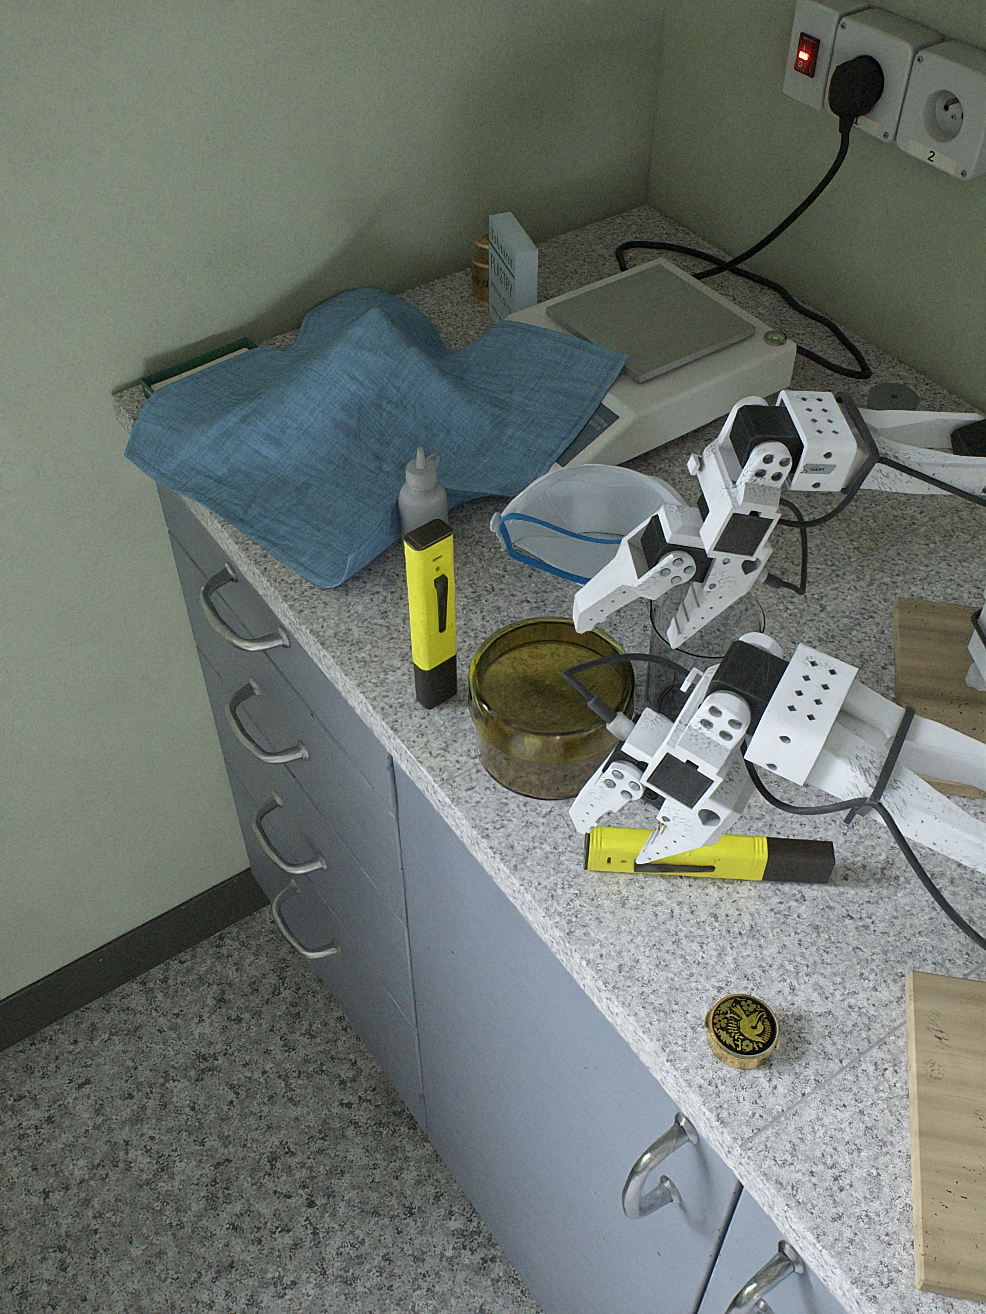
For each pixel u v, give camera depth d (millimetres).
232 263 1179
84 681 1387
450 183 1267
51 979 1658
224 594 1216
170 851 1651
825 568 1011
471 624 969
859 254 1211
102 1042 1699
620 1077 859
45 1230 1533
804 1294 751
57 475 1209
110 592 1332
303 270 1229
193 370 1179
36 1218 1543
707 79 1281
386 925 1231
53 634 1322
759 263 1330
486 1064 1137
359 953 1389
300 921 1602
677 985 759
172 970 1773
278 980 1762
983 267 1101
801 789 860
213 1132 1615
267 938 1807
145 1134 1613
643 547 762
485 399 1102
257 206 1159
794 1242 680
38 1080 1663
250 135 1113
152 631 1400
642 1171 785
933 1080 704
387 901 1197
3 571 1239
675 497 916
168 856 1655
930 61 1013
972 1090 700
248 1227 1535
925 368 1202
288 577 1005
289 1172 1580
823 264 1255
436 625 854
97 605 1333
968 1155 675
